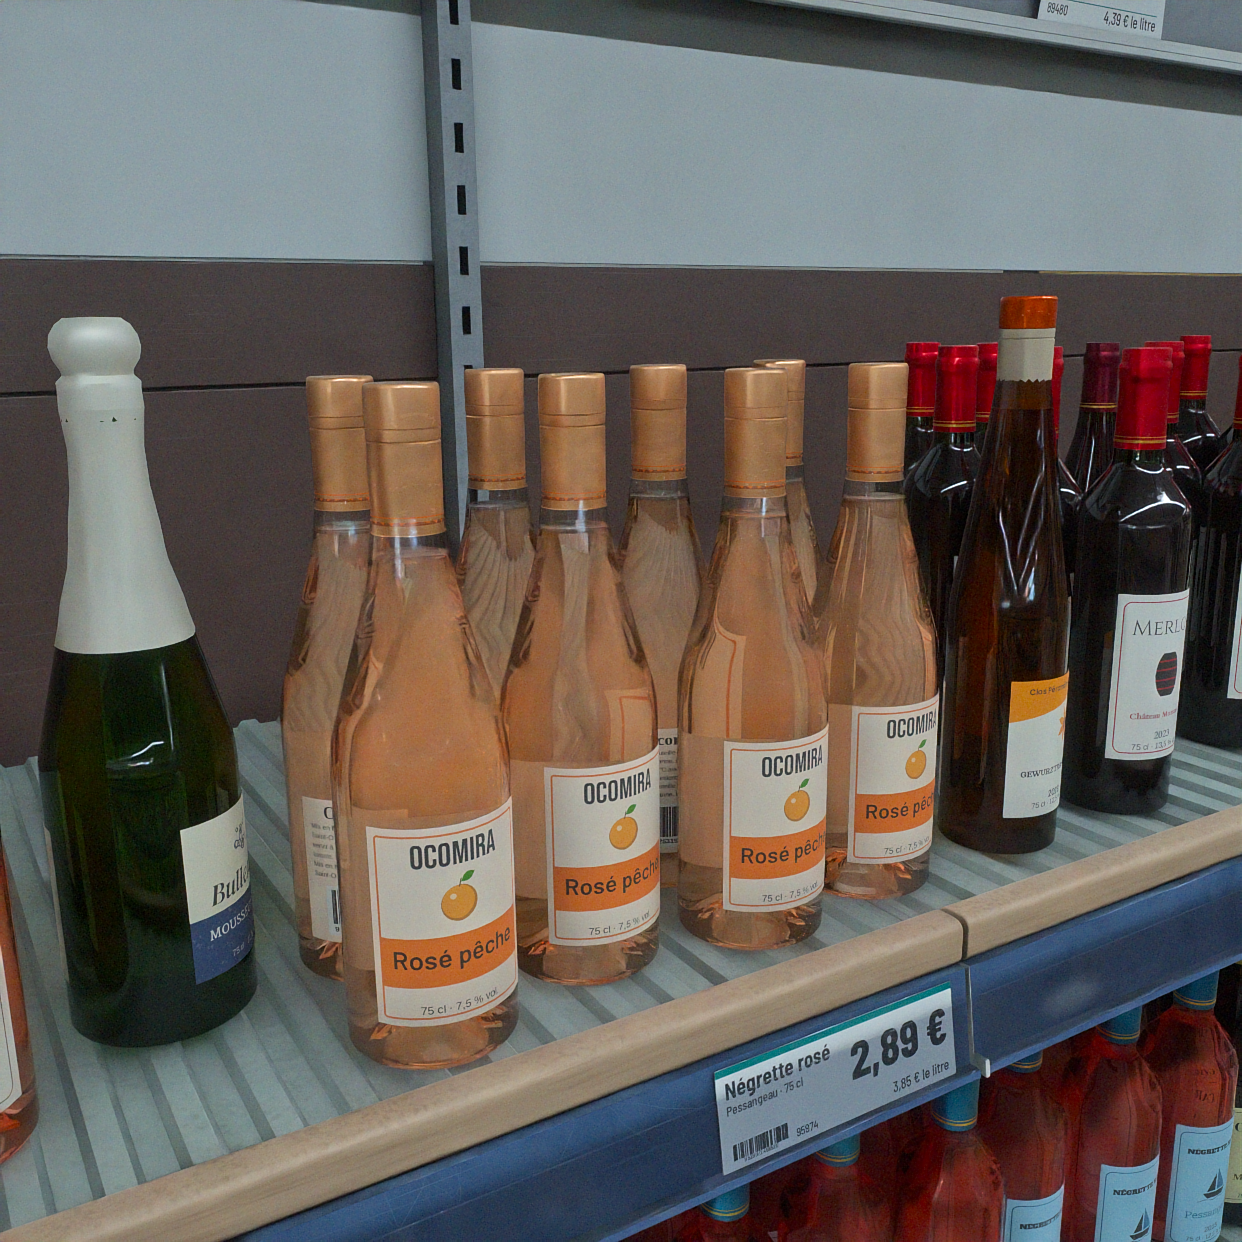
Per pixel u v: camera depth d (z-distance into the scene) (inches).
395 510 19.99
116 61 36.39
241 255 39.28
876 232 52.53
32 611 37.97
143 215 37.57
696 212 47.71
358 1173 18.91
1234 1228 42.01
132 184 37.25
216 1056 22.28
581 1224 21.02
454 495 43.64
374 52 40.21
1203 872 29.75
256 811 33.54
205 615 40.74
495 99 42.64
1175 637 31.05
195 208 38.30
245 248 39.30
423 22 40.69
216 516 40.31
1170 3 56.07
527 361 45.03
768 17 47.70
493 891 21.22
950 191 54.24
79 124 36.21
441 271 42.06
